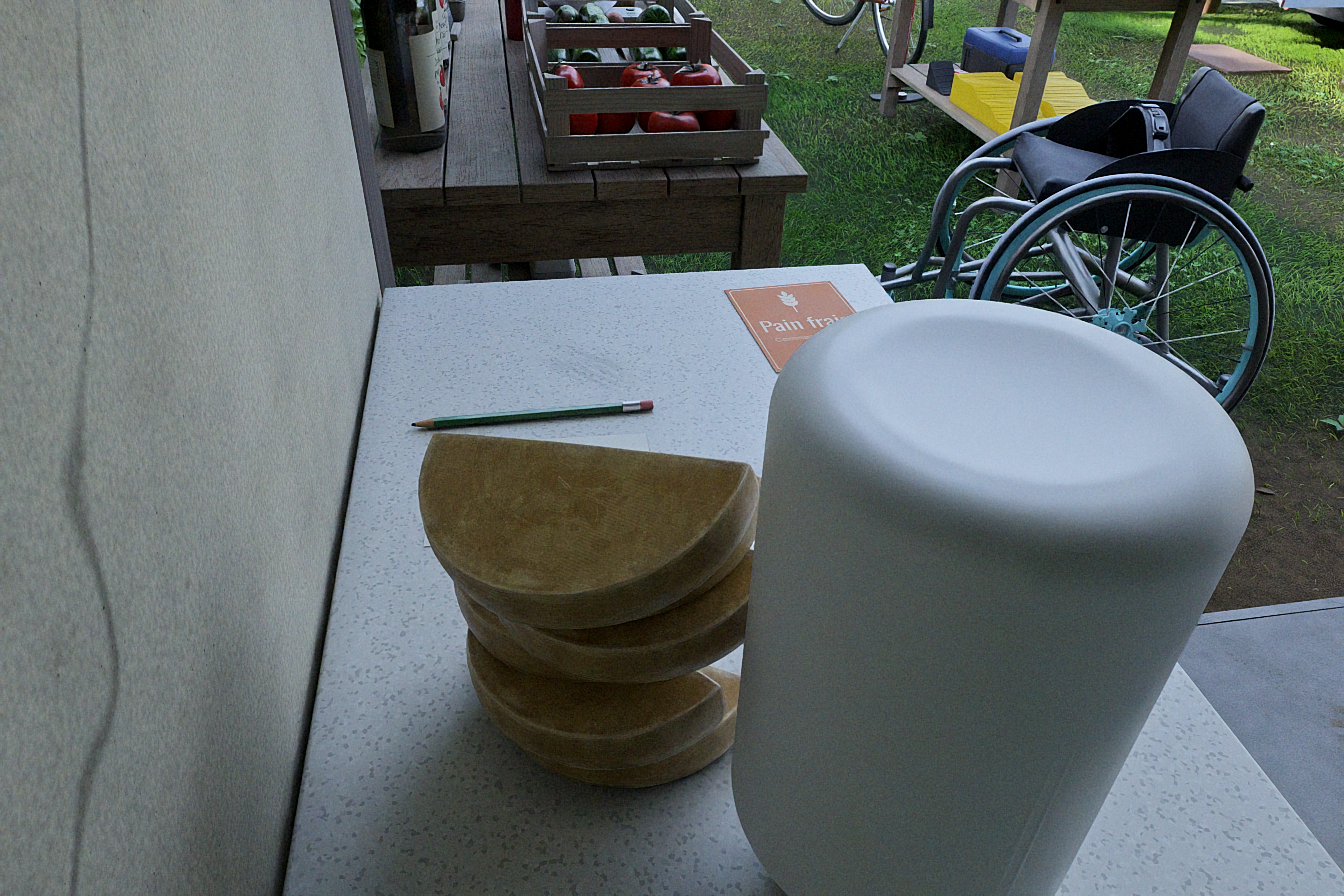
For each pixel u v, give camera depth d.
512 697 0.410
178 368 0.336
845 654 0.258
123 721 0.270
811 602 0.262
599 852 0.407
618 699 0.407
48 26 0.259
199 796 0.323
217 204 0.397
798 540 0.258
